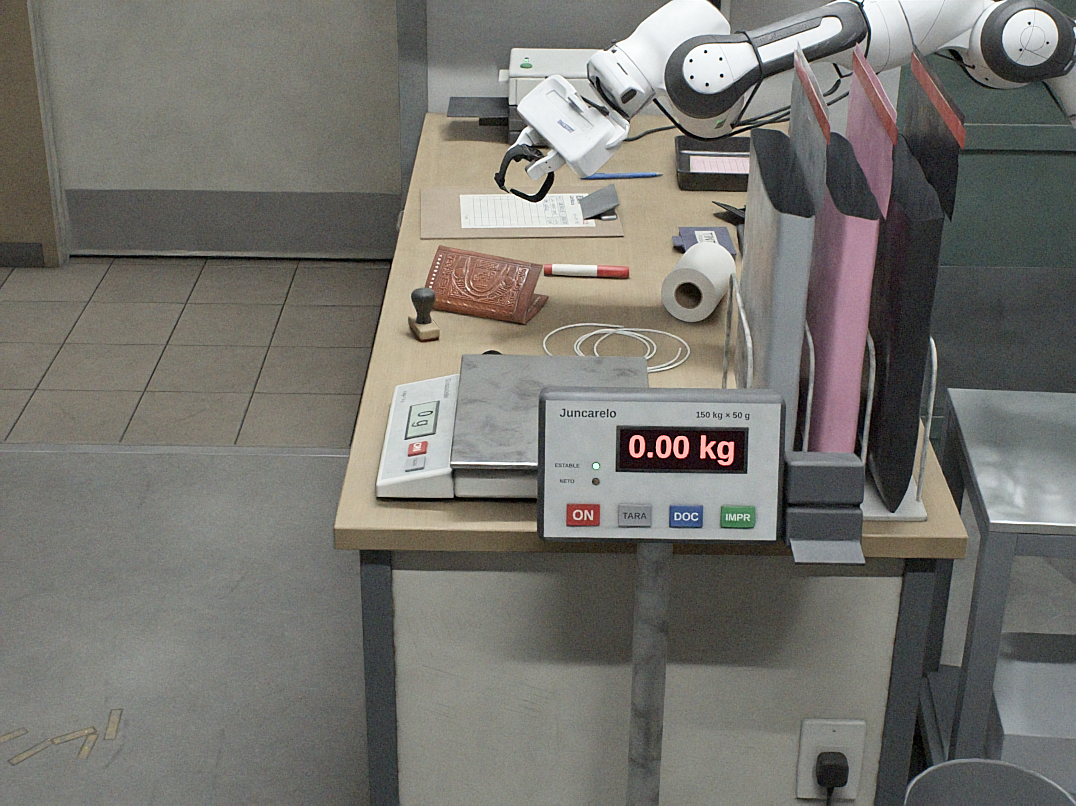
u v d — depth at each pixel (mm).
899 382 1849
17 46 4325
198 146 4505
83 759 2781
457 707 2039
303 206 4577
